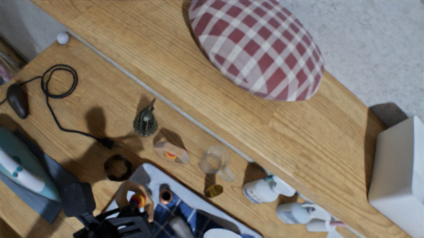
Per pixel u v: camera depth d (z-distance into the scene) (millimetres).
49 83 664
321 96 338
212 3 241
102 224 325
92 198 316
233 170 744
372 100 357
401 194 235
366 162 318
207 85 282
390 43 270
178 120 754
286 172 269
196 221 617
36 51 1165
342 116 337
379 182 283
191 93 271
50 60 693
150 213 477
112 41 266
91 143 642
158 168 676
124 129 689
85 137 643
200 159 726
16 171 423
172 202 618
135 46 273
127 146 673
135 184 492
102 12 279
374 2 245
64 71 695
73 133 635
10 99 549
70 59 718
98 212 577
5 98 591
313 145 296
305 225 742
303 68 240
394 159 278
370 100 359
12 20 1024
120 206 430
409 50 258
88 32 261
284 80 238
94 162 625
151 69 267
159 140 710
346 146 316
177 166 696
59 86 672
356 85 356
